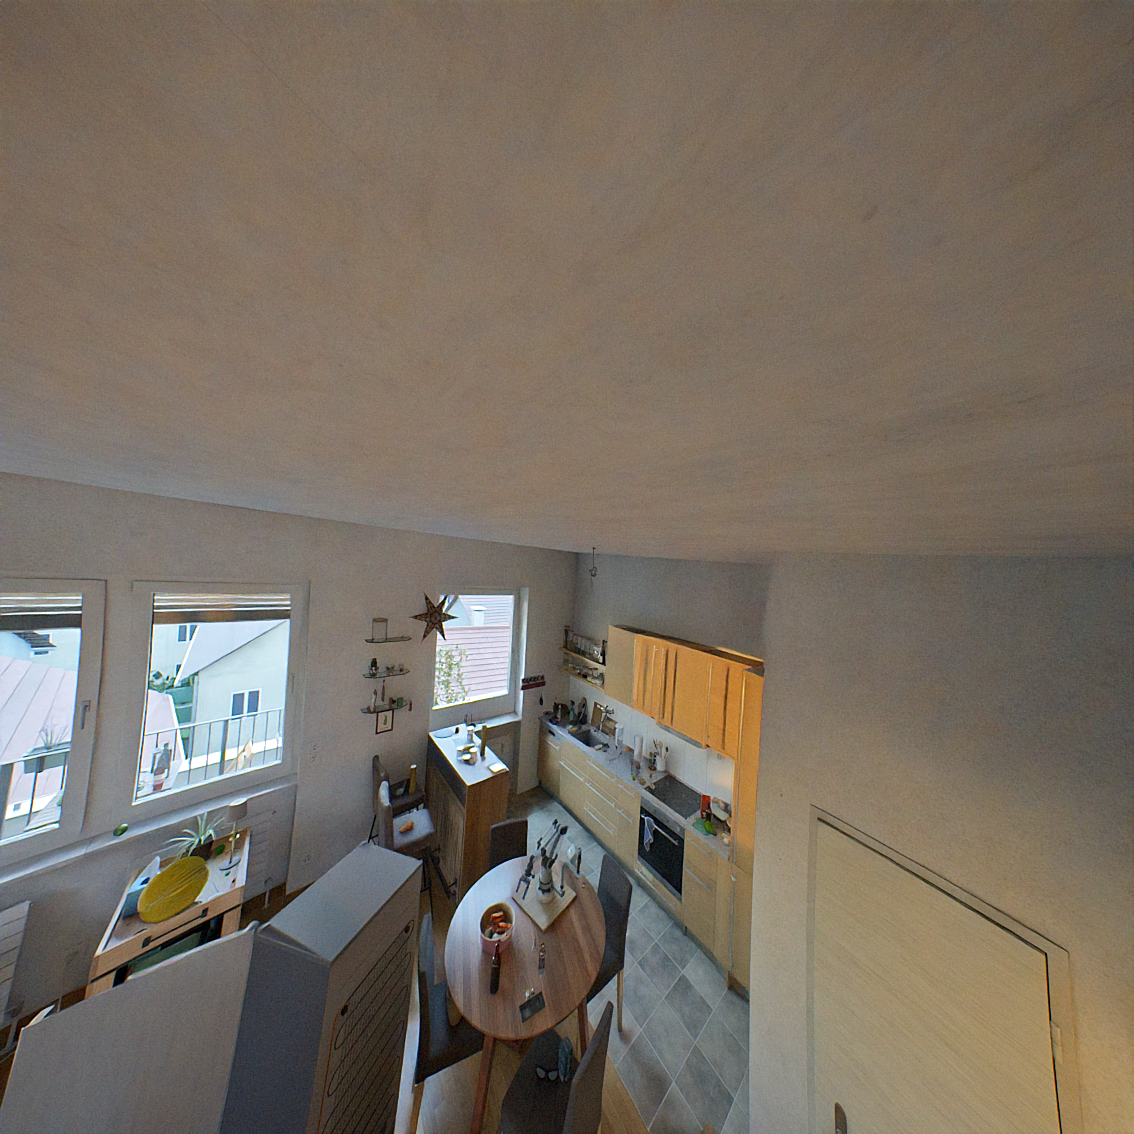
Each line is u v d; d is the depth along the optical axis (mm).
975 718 1448
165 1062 1858
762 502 772
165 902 2747
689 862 3612
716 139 147
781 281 207
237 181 198
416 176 174
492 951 2469
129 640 3170
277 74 153
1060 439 406
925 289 213
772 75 132
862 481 570
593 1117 2138
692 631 4312
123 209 236
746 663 3535
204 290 290
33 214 262
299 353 354
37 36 169
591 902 2895
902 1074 1601
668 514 1049
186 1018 1868
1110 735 1280
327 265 237
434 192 179
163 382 500
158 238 251
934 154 154
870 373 289
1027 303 227
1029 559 1375
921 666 1546
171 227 239
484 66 136
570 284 220
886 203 169
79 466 1701
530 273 216
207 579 3377
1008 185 168
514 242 198
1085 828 1311
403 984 2263
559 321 254
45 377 574
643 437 455
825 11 121
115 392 580
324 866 3935
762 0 118
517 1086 2235
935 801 1520
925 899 1527
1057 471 500
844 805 1725
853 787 1701
